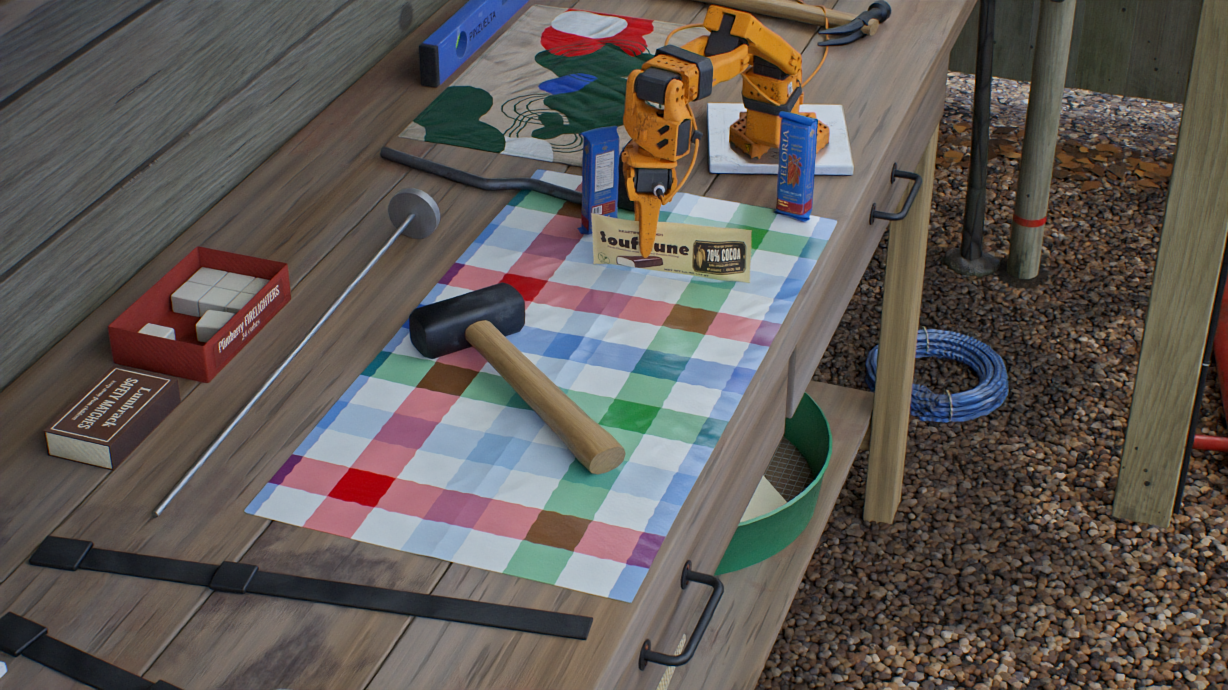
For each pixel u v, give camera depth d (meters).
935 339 3.391
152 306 1.806
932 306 3.550
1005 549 2.938
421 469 1.621
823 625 2.785
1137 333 3.472
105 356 1.772
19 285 1.740
